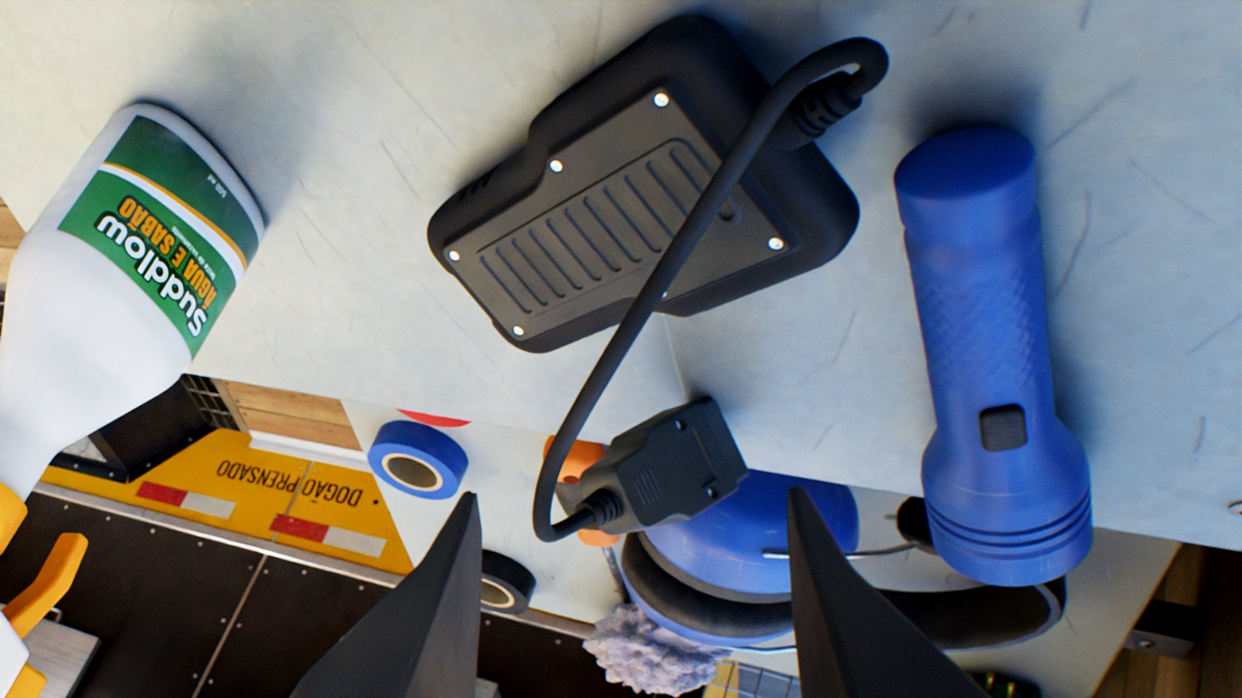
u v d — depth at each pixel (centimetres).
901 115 29.0
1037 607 51.4
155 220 40.6
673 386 42.2
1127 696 78.4
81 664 260.6
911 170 28.2
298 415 264.6
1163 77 25.4
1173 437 33.5
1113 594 52.2
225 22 37.4
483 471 69.5
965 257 28.3
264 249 47.1
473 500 23.6
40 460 38.6
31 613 38.8
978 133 27.8
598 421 46.3
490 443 66.4
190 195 41.6
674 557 52.8
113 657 261.2
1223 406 31.8
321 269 46.4
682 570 53.0
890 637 17.2
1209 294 29.2
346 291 46.9
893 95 28.7
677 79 28.7
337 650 20.1
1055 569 34.9
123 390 40.4
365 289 46.2
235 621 254.4
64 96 44.8
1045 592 48.7
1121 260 29.6
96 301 39.1
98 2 39.4
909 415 37.8
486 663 225.3
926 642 16.9
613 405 44.9
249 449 284.2
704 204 28.5
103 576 277.2
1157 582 50.2
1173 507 35.8
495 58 33.5
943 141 28.3
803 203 28.8
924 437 38.3
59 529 292.5
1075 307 31.4
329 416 258.0
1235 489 34.1
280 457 278.6
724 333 38.6
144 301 40.1
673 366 41.3
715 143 29.0
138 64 41.1
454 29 33.3
